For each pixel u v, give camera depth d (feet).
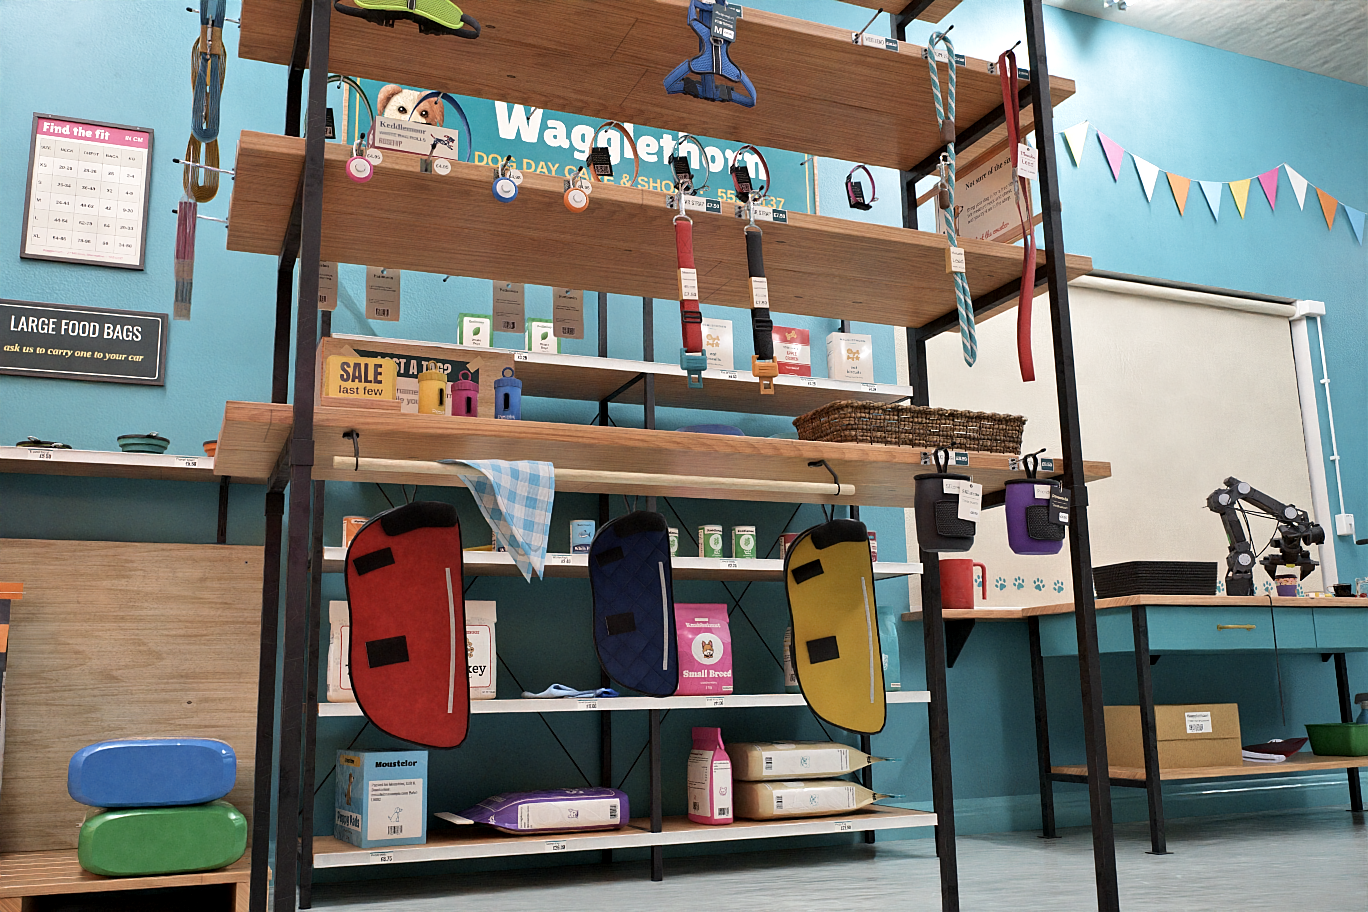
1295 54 18.384
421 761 10.533
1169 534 16.215
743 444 6.204
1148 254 16.799
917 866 11.465
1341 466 17.511
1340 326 18.069
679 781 12.740
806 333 12.968
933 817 12.092
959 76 7.360
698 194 14.140
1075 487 6.868
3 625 10.098
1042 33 7.450
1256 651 13.899
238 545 11.377
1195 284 17.083
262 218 6.314
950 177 6.841
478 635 11.001
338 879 11.209
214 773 8.909
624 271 7.221
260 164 5.678
